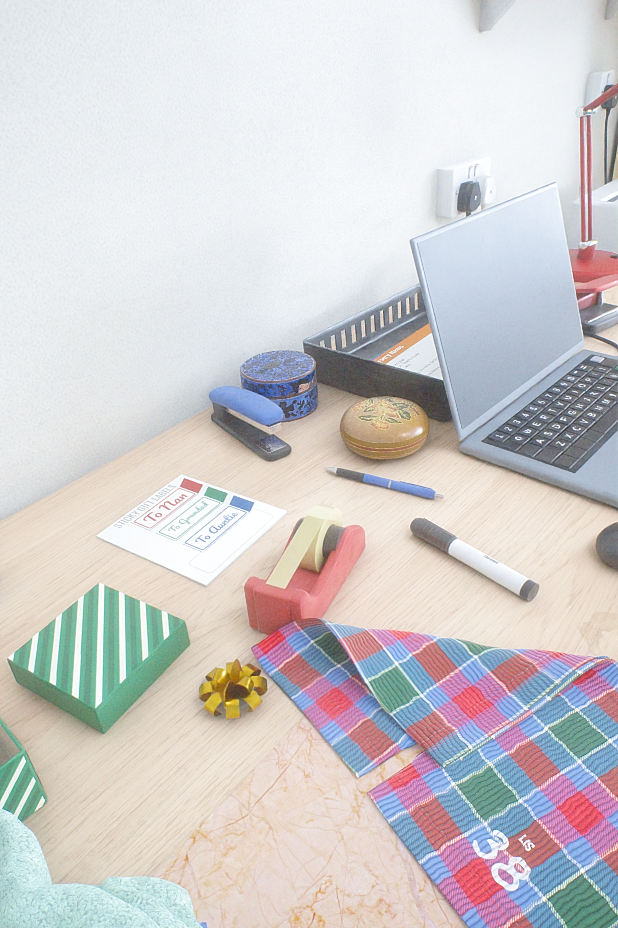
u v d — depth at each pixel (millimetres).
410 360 996
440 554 647
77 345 772
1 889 358
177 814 446
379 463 788
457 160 1276
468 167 1248
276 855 418
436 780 450
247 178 892
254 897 399
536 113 1466
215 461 816
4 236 672
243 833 431
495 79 1295
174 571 650
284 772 466
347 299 1141
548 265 897
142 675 525
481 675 509
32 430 760
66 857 427
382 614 586
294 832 430
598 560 624
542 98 1467
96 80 696
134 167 760
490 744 469
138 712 517
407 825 426
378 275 1189
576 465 728
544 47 1406
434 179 1235
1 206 661
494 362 820
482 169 1290
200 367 929
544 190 883
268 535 689
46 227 702
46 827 444
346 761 466
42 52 646
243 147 871
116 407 840
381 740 478
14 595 638
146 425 886
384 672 514
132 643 539
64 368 768
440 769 456
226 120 838
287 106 908
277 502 736
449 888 393
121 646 537
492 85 1293
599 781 441
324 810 441
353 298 1153
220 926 386
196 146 815
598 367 920
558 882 391
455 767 457
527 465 736
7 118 640
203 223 858
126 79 720
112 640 543
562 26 1440
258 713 509
